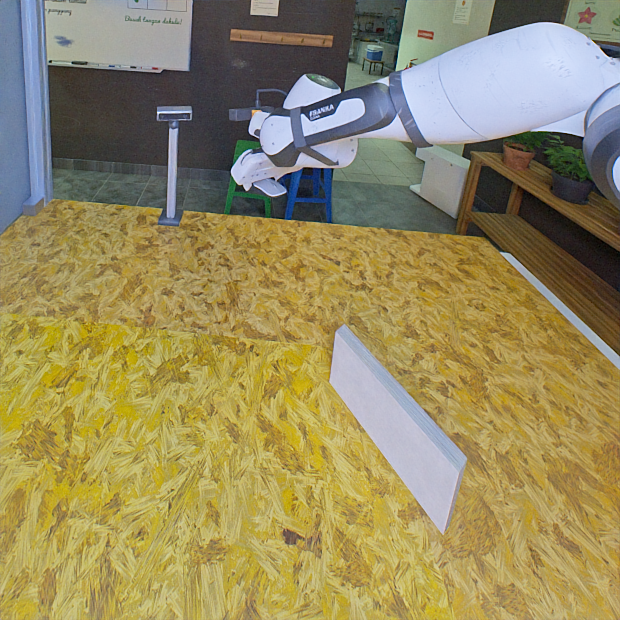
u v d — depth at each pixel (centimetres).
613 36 171.5
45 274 69.3
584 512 40.4
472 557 36.5
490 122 32.7
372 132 40.5
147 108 264.3
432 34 330.8
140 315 61.7
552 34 29.3
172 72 257.9
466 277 75.7
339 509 39.2
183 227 86.3
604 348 61.4
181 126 266.1
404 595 33.7
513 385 53.9
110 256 75.2
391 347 58.8
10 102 80.7
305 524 37.9
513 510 40.2
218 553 35.5
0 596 32.2
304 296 68.0
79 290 66.1
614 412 51.0
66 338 56.6
